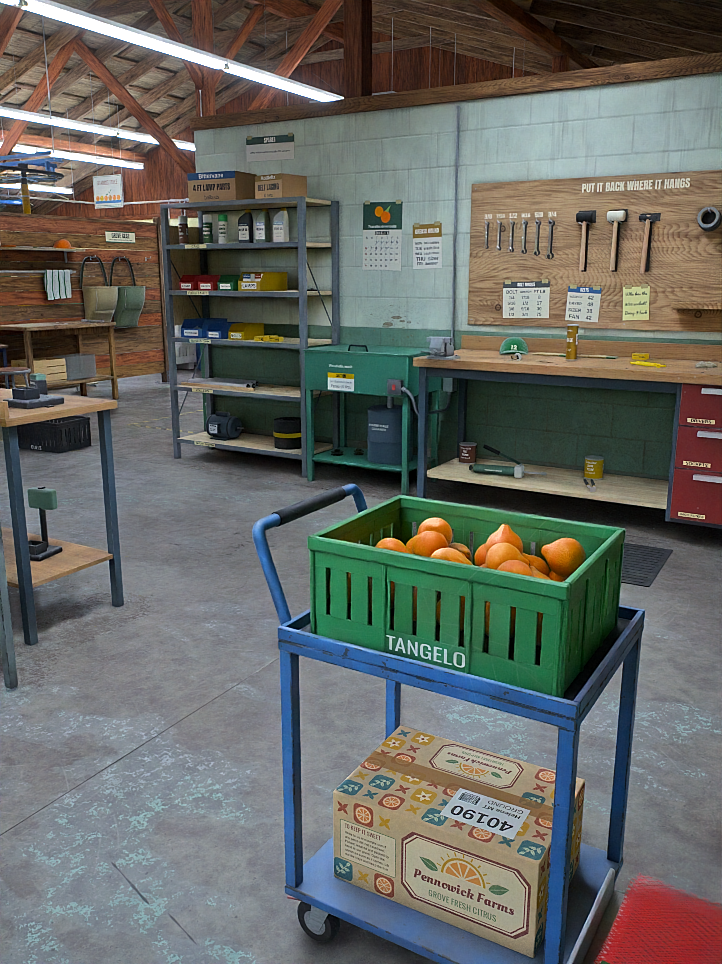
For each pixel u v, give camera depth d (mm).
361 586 1531
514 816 1625
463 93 5133
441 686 1427
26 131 14483
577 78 4778
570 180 4917
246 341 5859
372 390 5317
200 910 1869
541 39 8111
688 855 2046
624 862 2022
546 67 11699
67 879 1965
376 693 2836
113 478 3451
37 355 9187
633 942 794
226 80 14444
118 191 12871
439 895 1623
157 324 10667
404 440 5286
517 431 5434
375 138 5518
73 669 3008
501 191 5141
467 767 1787
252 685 2891
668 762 2436
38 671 2993
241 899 1902
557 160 4950
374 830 1671
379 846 1673
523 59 11837
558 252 5040
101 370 9981
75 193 17589
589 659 1512
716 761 2441
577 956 816
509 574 1370
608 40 8135
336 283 5852
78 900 1899
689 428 4223
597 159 4834
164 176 16327
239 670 3001
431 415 5732
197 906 1881
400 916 1647
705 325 4704
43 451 6704
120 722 2653
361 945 1772
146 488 5548
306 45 9852
